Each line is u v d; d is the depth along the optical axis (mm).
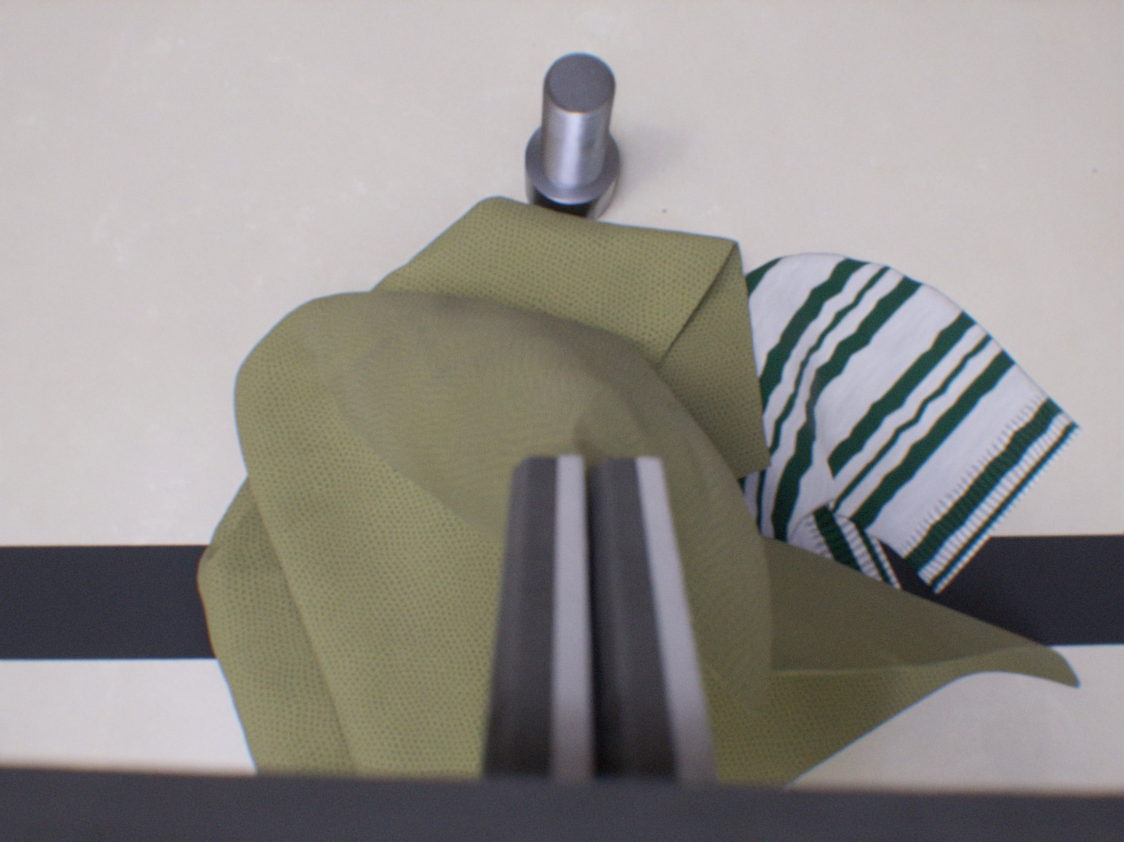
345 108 319
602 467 119
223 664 275
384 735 270
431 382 192
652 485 115
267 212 311
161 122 316
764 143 321
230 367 302
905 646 209
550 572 98
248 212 311
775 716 283
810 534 295
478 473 163
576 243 289
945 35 331
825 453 294
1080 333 312
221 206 311
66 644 285
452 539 288
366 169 315
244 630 275
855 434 301
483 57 324
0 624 285
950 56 329
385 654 277
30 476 294
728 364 291
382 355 220
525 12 327
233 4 325
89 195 311
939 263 315
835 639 196
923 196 319
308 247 310
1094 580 297
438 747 273
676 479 151
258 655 275
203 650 286
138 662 285
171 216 310
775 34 328
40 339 301
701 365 296
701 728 79
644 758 76
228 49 321
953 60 329
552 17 327
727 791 60
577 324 274
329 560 279
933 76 327
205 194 312
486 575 286
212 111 317
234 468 296
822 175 319
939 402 304
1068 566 298
